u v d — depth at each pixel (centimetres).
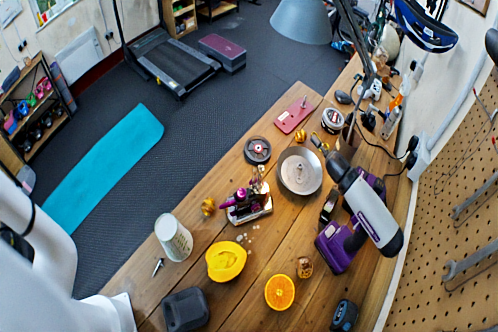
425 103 63.9
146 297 41.9
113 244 132.8
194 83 226.0
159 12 248.9
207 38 243.8
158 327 38.7
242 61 233.2
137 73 241.4
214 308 41.9
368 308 36.9
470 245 14.5
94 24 197.6
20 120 140.4
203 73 215.2
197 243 49.6
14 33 103.1
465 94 28.4
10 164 134.2
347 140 57.9
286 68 245.5
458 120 31.8
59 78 167.8
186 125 192.7
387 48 236.1
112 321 31.8
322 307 41.6
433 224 27.8
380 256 46.6
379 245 29.5
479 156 17.9
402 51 205.4
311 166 60.3
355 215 35.8
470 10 26.5
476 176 17.8
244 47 269.7
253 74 235.8
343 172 34.7
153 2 252.9
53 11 144.7
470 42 27.8
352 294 42.5
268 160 61.7
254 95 215.9
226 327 39.8
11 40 103.0
